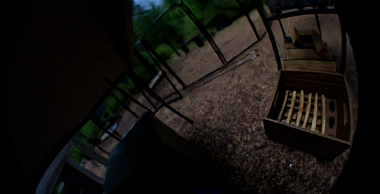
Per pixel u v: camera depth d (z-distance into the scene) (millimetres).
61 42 54
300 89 305
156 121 463
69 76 116
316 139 107
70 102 174
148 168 245
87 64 156
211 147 581
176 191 314
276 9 219
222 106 778
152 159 247
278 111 385
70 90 146
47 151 91
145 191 250
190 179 331
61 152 207
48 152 97
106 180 263
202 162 372
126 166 260
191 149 478
